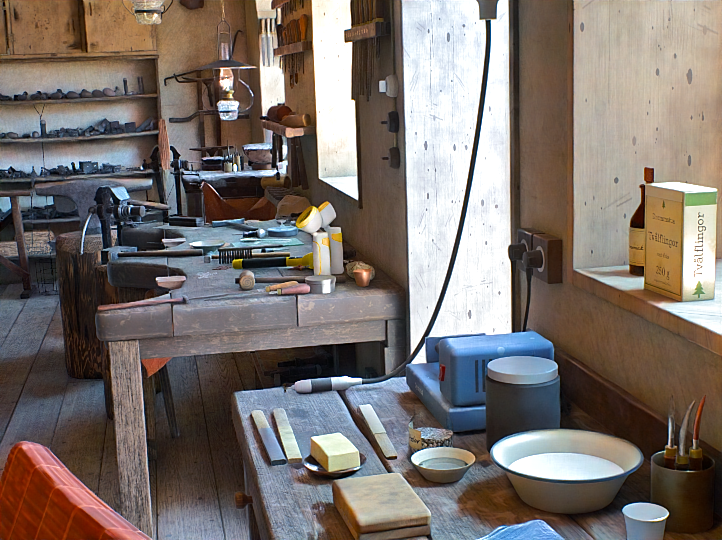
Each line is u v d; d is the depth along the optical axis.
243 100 8.193
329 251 3.526
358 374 4.301
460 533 1.420
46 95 7.839
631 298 1.711
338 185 4.547
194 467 4.129
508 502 1.516
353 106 4.889
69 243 5.304
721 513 1.437
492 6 1.994
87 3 7.559
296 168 5.125
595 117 1.906
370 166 3.777
